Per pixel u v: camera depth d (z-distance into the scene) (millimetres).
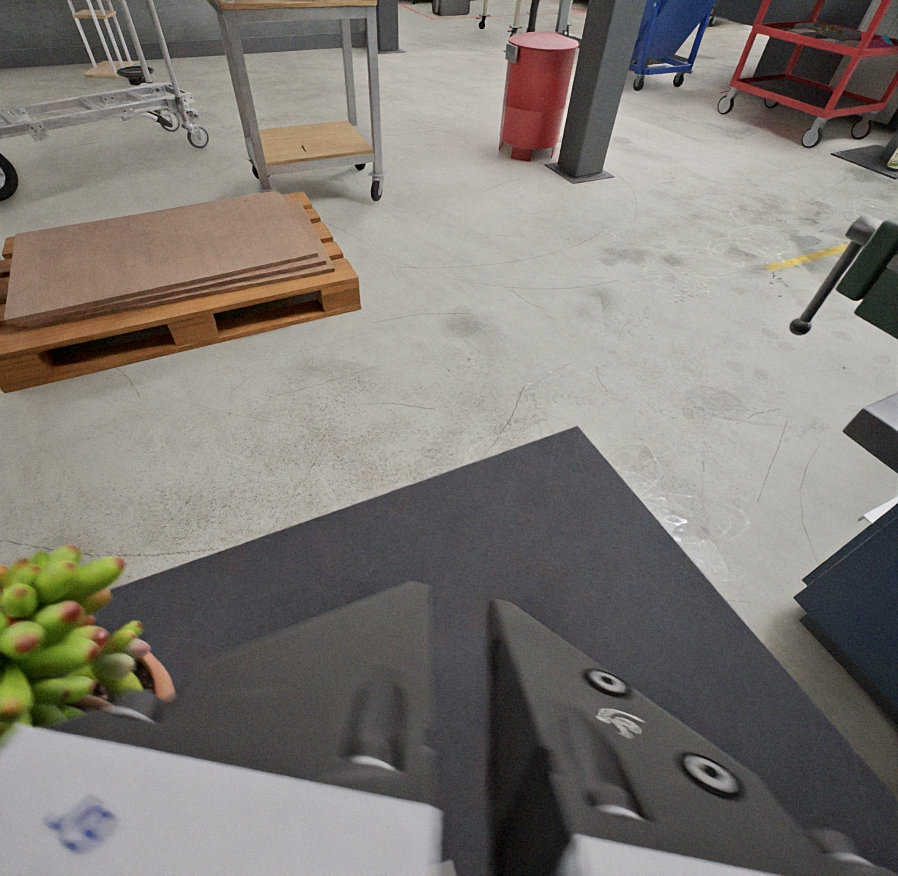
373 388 1664
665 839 55
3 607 121
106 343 1777
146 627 246
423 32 5597
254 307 1950
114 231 1926
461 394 1658
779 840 59
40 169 2769
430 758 59
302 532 285
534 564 277
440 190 2734
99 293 1644
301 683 68
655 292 2115
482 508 300
